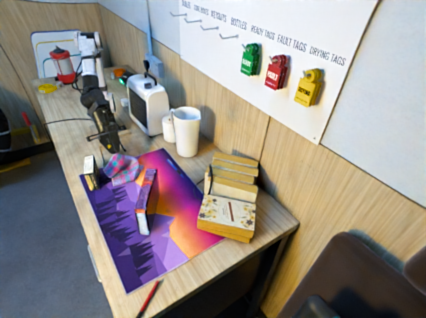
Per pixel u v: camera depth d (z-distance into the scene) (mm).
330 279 703
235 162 988
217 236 856
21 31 1969
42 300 1534
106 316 1475
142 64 1727
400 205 608
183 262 783
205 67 1078
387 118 567
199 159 1160
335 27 583
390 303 592
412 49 499
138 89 1167
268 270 1103
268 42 756
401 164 575
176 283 739
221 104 1090
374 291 612
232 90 974
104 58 2366
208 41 1000
